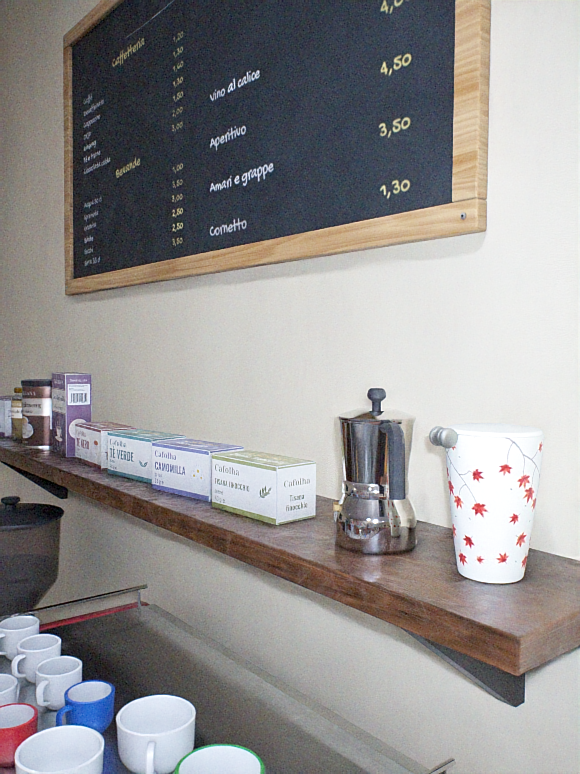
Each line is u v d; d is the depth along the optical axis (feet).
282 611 3.541
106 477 3.690
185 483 3.221
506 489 1.973
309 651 3.381
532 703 2.431
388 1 2.819
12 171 6.709
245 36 3.596
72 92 5.401
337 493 3.195
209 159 3.893
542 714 2.402
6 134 6.827
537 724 2.418
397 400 2.892
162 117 4.299
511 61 2.432
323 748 2.700
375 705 3.037
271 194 3.458
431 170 2.670
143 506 3.147
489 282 2.527
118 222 4.820
